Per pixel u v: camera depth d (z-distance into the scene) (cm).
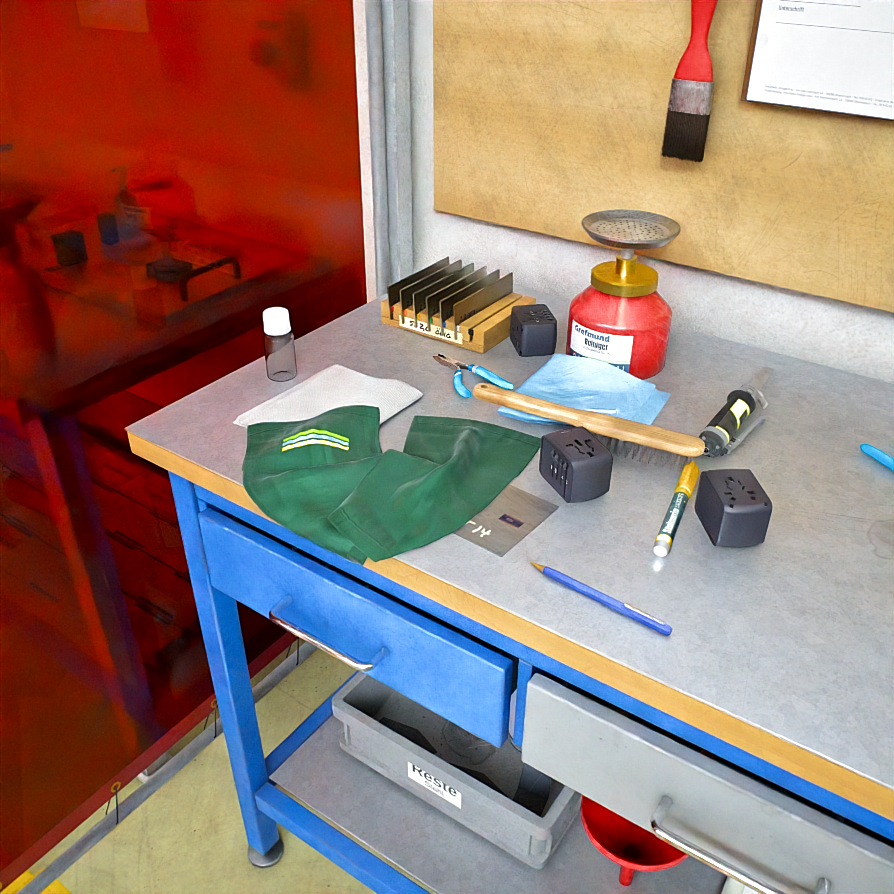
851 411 103.1
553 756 82.7
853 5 89.6
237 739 128.2
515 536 82.4
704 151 108.0
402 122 131.4
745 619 73.1
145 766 131.4
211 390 107.1
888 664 68.6
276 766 139.9
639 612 72.4
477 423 99.9
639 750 75.1
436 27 122.0
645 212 108.8
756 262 110.5
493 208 130.2
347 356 115.1
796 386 108.4
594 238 102.9
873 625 72.4
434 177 133.9
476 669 83.6
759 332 118.9
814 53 93.8
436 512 84.2
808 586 76.6
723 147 106.5
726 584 76.9
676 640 71.0
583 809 115.8
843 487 89.6
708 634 71.6
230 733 128.8
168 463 97.2
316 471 88.9
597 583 77.0
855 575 77.8
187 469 95.3
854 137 97.3
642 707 75.1
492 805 121.4
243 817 141.5
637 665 68.7
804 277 107.8
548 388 106.6
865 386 108.5
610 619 73.1
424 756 127.0
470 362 113.7
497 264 139.5
